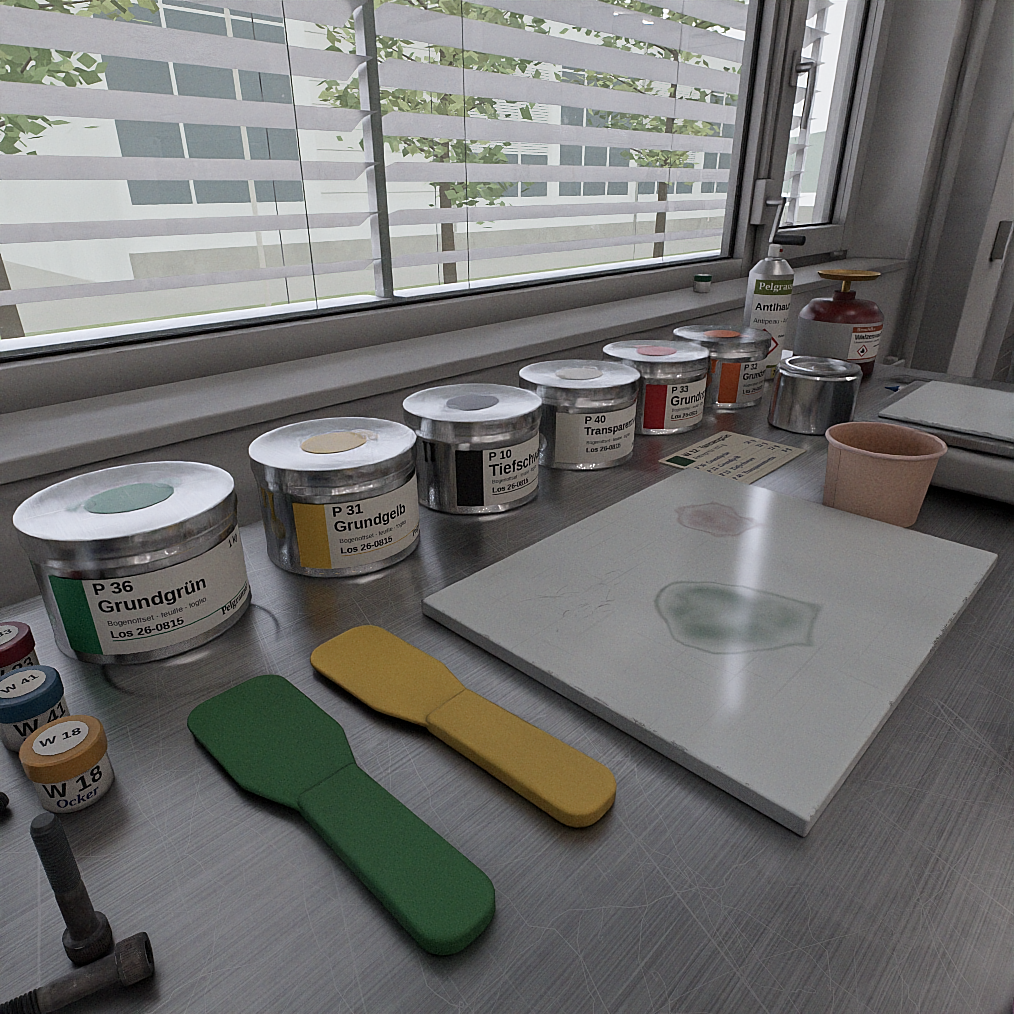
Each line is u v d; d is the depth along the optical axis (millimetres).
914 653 443
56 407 735
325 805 336
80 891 271
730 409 967
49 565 428
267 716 399
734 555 561
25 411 723
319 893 308
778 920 295
